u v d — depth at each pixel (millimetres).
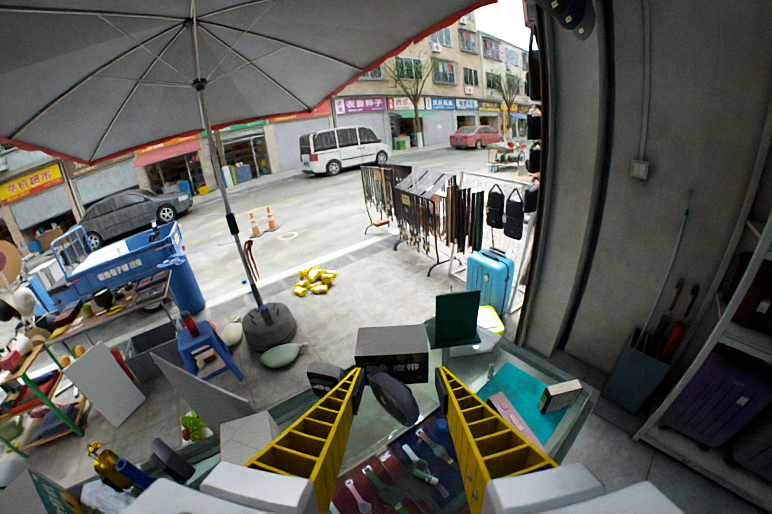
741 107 496
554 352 1677
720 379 599
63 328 1272
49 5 493
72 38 734
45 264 2522
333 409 104
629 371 1074
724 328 552
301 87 2736
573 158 1150
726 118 559
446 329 703
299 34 1703
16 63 567
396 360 584
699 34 517
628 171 1024
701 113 638
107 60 1107
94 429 1222
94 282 2118
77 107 1220
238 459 237
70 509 232
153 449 372
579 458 975
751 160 522
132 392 1456
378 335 638
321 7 1384
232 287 3133
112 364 1342
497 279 1861
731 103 523
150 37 1248
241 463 233
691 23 522
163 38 1357
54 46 679
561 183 1255
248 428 277
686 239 851
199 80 1510
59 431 1045
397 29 1596
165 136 2523
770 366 537
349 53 1997
